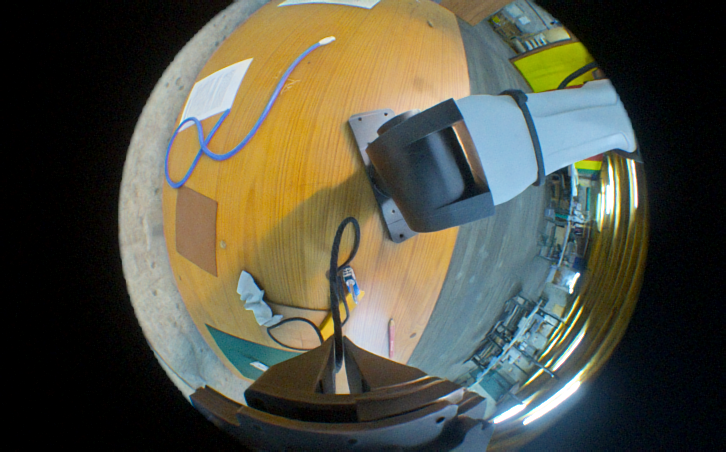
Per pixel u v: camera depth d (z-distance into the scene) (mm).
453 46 192
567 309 3075
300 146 165
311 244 194
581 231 3579
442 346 1809
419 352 1632
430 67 192
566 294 3796
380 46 154
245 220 155
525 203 1836
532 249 2403
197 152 95
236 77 86
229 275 152
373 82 173
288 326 196
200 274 124
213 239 134
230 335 152
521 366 2850
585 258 3054
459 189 77
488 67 1160
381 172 91
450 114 54
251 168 146
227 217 143
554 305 4399
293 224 182
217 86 71
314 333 215
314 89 150
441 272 281
